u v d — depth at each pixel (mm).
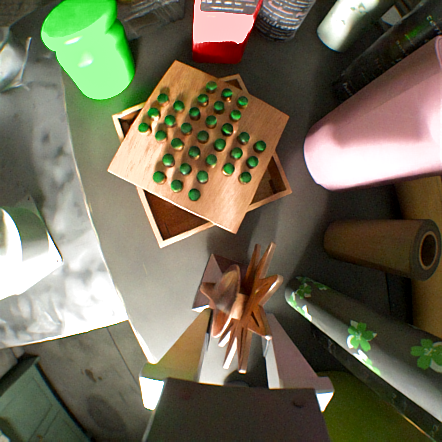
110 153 231
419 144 113
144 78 236
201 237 244
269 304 254
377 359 105
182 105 192
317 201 263
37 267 268
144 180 195
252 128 209
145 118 195
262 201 223
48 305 298
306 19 268
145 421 1062
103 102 229
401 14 312
